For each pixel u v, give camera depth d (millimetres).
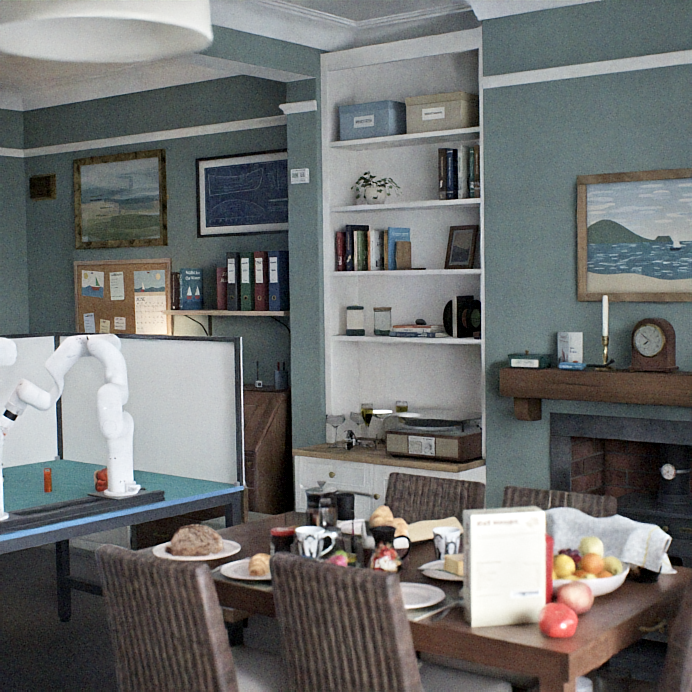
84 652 5062
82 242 7287
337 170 5830
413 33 5660
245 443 5902
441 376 5702
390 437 5332
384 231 5608
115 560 3079
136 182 6963
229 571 3359
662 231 4645
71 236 7381
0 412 5275
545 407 5032
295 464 5651
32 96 7482
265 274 6067
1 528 3891
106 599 3158
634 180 4689
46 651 5079
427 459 5258
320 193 5757
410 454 5270
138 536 6429
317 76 5715
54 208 7470
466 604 2900
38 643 5193
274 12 5341
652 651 4947
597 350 4865
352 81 5908
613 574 3109
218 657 2944
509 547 2863
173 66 6638
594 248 4832
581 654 2697
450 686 3190
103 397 4242
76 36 2557
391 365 5884
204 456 4906
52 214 7486
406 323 5813
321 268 5779
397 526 3432
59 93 7326
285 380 6148
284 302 6040
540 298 5017
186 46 2519
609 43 4752
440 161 5384
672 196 4611
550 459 5016
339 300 5870
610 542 3305
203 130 6595
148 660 3106
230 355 4774
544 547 2879
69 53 2554
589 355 4889
